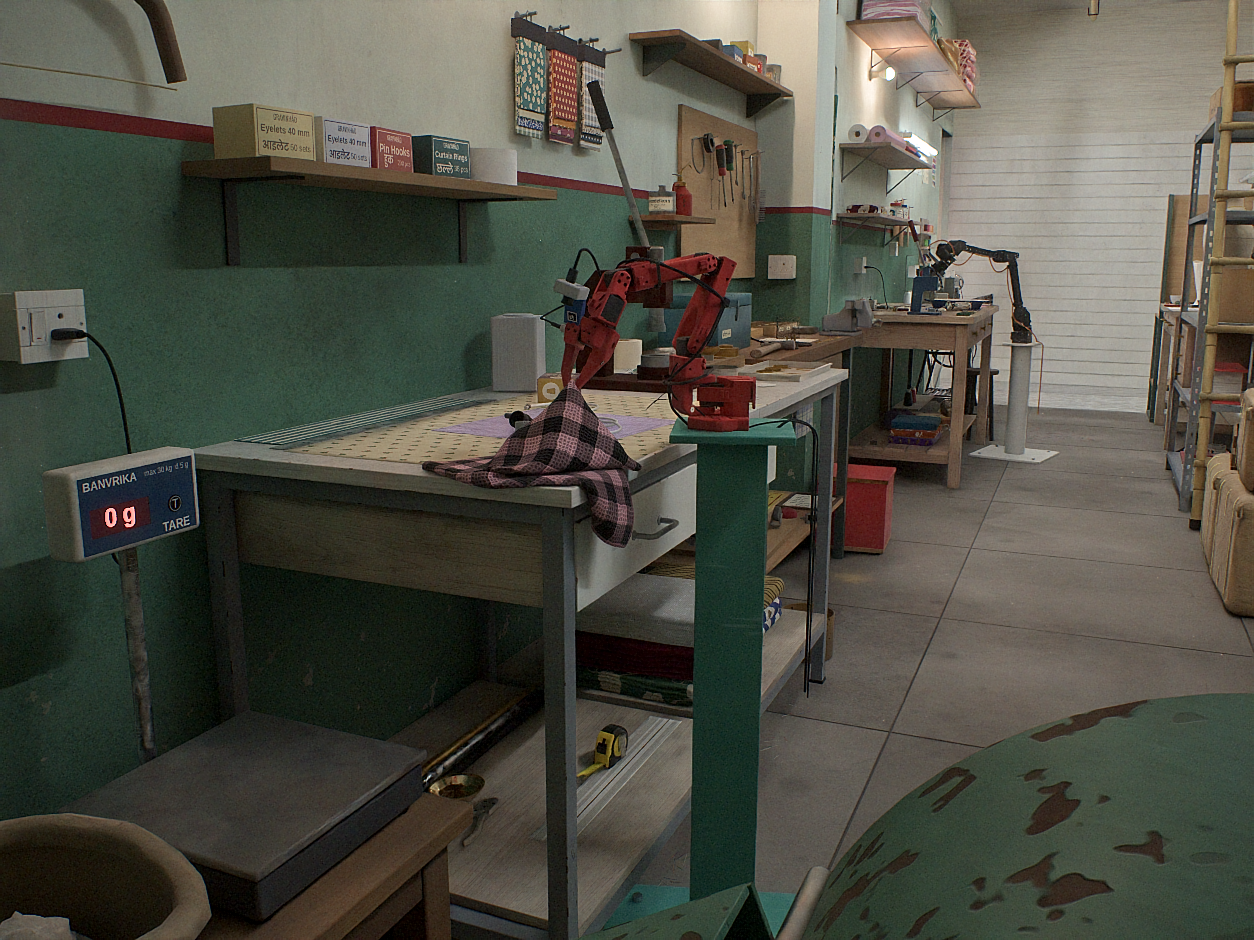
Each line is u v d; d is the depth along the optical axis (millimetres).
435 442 1626
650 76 3032
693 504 1784
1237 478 3588
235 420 1653
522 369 2221
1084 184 8779
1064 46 8650
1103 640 3175
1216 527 3669
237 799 1210
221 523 1581
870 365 6430
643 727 2130
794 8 3836
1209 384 4452
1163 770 309
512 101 2343
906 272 7141
